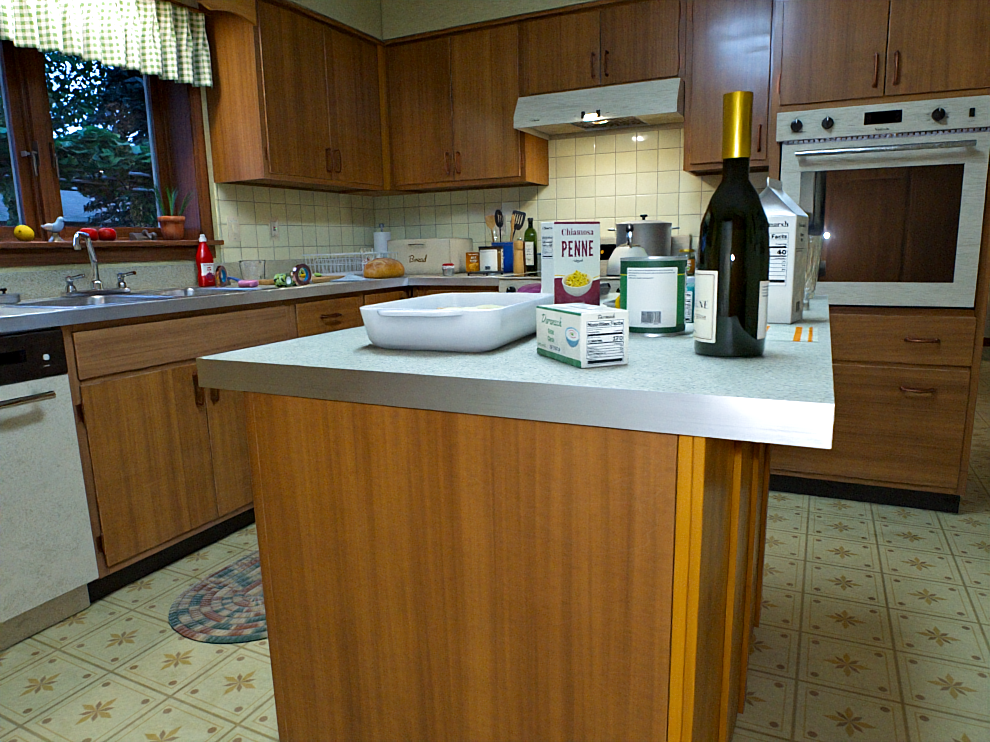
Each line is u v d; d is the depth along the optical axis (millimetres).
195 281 2924
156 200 2767
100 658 1762
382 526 867
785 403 594
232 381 895
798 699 1544
